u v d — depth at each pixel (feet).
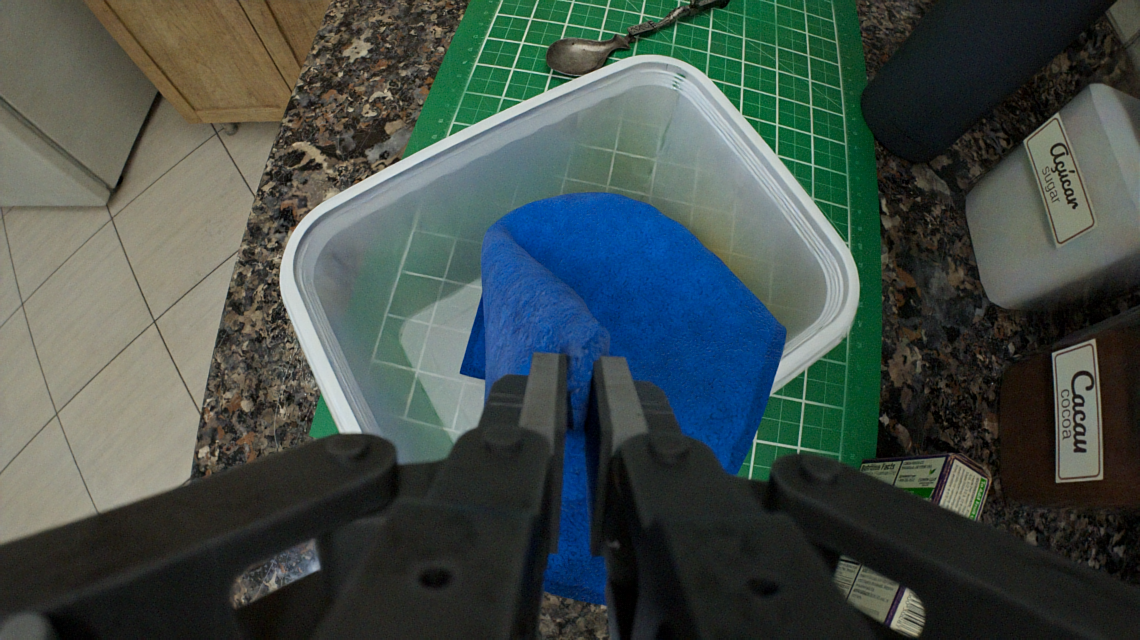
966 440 0.864
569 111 0.675
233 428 0.832
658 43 1.114
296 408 0.849
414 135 1.014
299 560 0.770
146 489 3.431
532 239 0.725
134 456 3.504
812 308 0.634
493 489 0.179
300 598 0.189
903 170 1.050
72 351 3.739
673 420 0.281
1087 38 0.943
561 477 0.242
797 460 0.206
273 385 0.860
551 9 1.138
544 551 0.217
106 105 3.809
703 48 1.116
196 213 4.193
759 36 1.140
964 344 0.925
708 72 1.092
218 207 4.215
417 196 0.649
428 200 0.667
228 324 0.891
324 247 0.611
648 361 0.607
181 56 3.209
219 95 3.679
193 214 4.189
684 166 0.781
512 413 0.280
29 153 3.074
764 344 0.564
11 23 2.565
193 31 2.983
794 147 1.038
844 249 0.591
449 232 0.755
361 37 1.114
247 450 0.822
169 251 4.070
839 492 0.181
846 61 1.133
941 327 0.935
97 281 3.956
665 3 1.160
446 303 0.907
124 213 4.179
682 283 0.646
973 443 0.862
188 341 3.827
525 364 0.397
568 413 0.320
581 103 0.675
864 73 1.124
